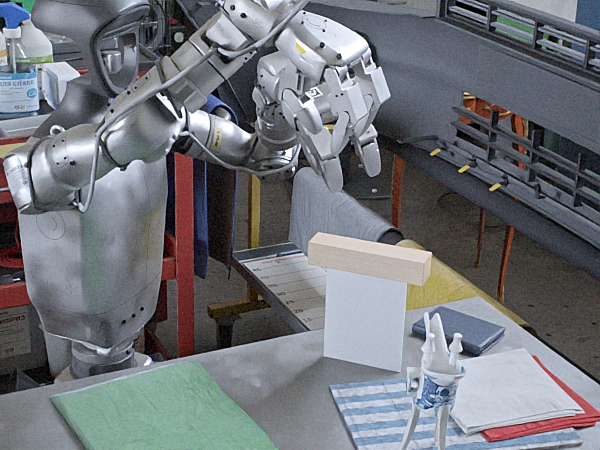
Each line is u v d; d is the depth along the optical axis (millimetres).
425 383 1215
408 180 4504
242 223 4057
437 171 2640
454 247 3913
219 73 1235
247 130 2824
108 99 1450
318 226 2485
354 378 1439
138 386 1394
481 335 1524
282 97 1225
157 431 1307
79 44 1364
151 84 1205
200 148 1603
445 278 2060
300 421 1345
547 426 1334
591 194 2215
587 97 2211
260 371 1449
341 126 1167
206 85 1220
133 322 1537
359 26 2796
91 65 1374
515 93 2420
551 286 3652
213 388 1398
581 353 3251
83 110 1426
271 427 1331
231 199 2601
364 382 1421
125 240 1455
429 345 1211
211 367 1454
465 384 1407
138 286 1519
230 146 1618
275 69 1475
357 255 1395
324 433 1323
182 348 2581
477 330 1537
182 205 2444
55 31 1371
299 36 1156
